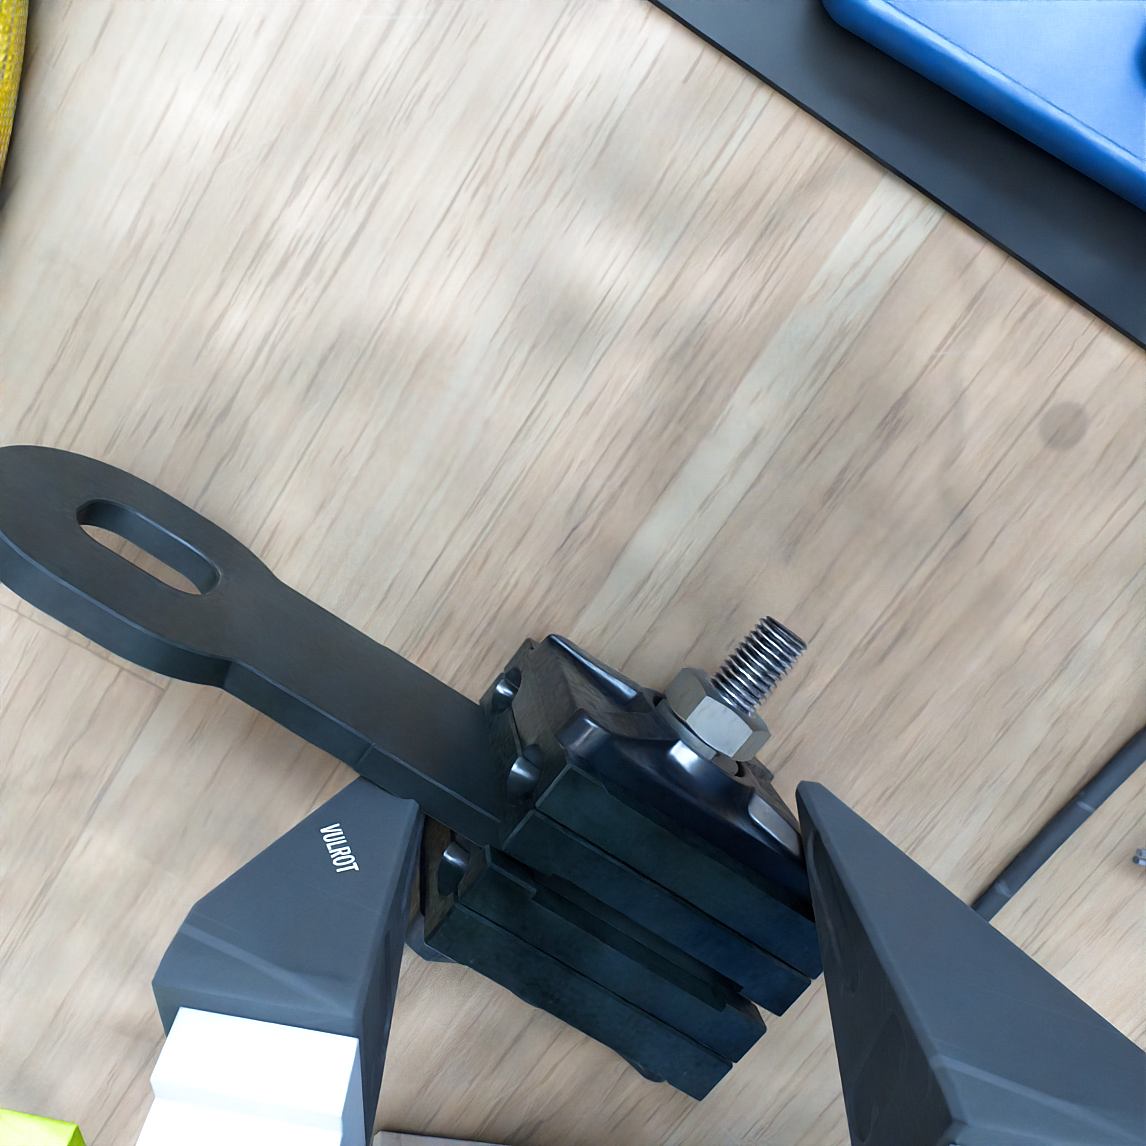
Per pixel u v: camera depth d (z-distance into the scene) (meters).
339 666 0.147
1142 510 0.172
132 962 0.192
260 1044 0.095
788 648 0.145
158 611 0.125
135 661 0.120
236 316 0.160
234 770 0.182
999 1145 0.086
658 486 0.169
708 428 0.166
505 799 0.138
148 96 0.151
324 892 0.111
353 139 0.154
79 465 0.153
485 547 0.171
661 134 0.154
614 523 0.171
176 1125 0.091
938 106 0.151
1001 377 0.165
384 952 0.114
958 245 0.159
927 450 0.168
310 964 0.100
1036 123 0.143
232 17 0.149
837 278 0.160
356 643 0.161
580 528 0.171
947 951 0.107
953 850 0.189
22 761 0.181
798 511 0.171
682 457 0.168
